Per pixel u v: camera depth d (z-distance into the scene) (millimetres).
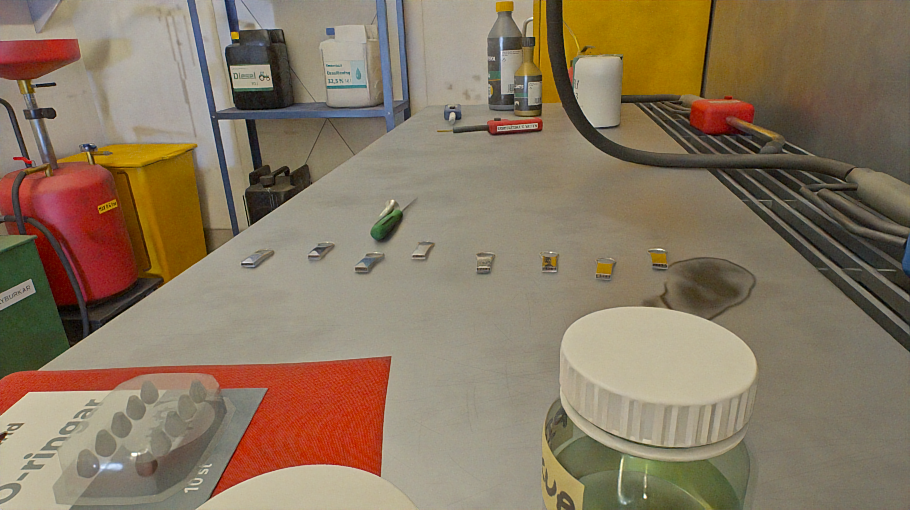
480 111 1407
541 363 349
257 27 2588
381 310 424
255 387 337
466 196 702
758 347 356
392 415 308
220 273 504
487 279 469
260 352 375
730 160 751
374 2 2473
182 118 2807
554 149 944
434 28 2475
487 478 262
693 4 1463
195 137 2834
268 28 2582
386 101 2299
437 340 380
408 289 457
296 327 405
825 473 257
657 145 939
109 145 2834
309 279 484
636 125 1126
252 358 368
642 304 416
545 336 379
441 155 936
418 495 254
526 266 491
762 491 249
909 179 633
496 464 270
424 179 791
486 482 260
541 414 303
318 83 2641
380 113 2325
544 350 363
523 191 713
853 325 377
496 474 264
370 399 321
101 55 2750
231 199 2569
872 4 712
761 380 324
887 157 674
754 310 401
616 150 790
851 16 760
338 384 336
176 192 2678
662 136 1009
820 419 291
